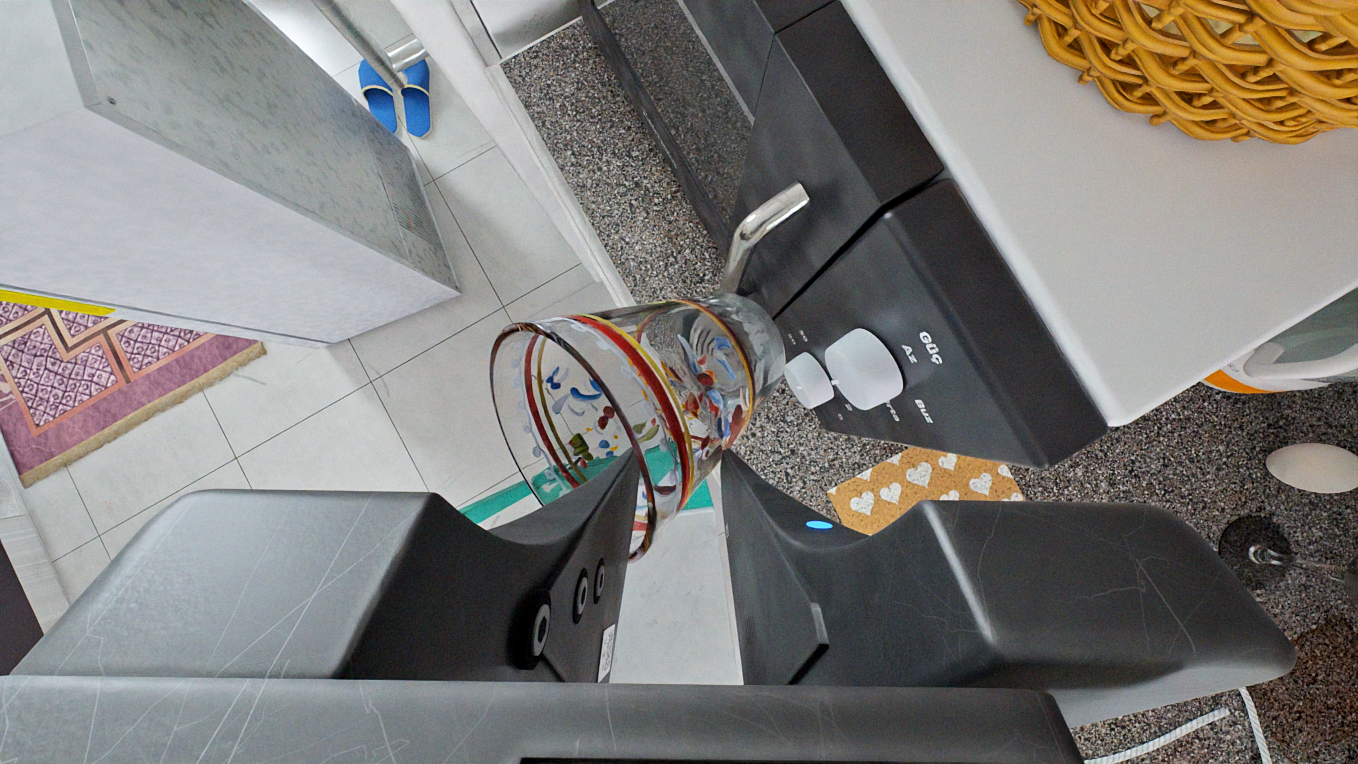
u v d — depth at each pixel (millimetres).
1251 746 407
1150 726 409
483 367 1338
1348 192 163
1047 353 162
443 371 1338
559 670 64
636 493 140
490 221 1366
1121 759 402
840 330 259
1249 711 406
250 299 960
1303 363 314
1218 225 163
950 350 173
